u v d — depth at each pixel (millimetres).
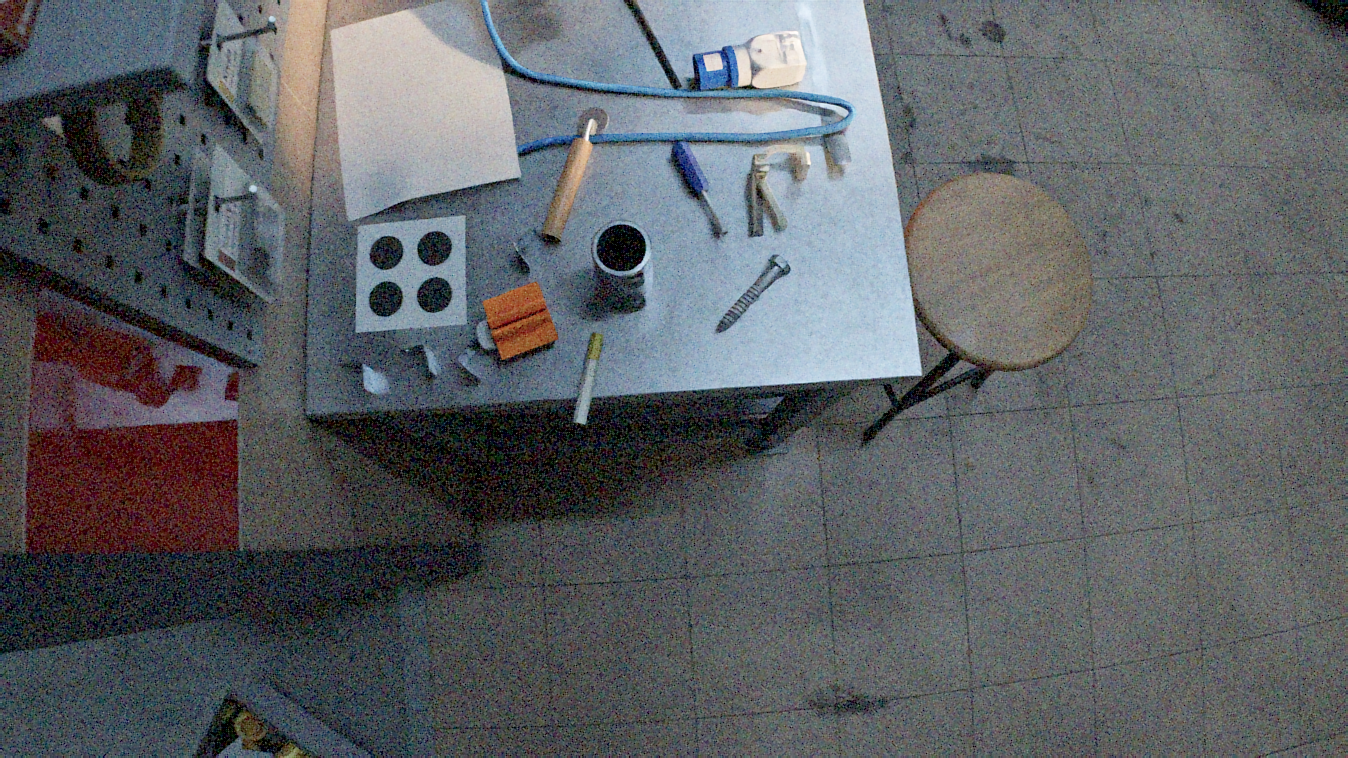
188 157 637
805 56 980
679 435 1617
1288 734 1666
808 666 1720
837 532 1768
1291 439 1792
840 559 1758
